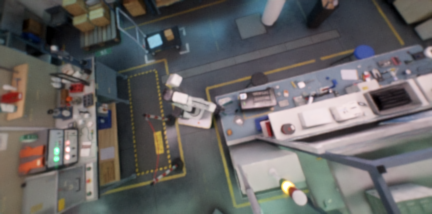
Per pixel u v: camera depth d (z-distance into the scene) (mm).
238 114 1831
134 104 2867
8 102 1623
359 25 2752
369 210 702
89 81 2169
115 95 2562
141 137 2692
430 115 632
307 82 1796
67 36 3491
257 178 945
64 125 2039
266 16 2773
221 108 1399
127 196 2478
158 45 2905
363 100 1081
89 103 2058
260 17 3029
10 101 1615
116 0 3321
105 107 2261
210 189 2364
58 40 3492
